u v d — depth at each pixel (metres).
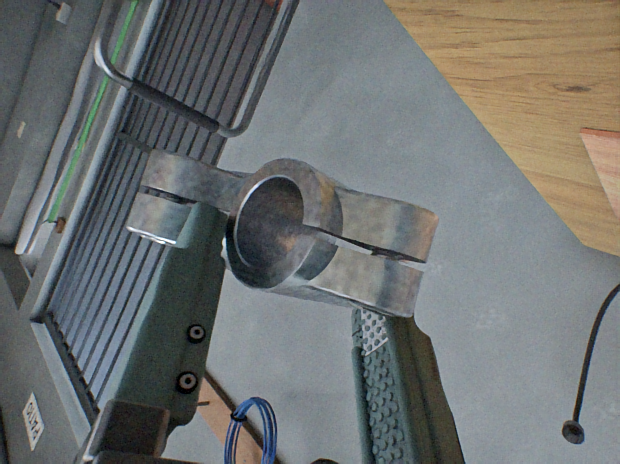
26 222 2.964
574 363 0.603
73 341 1.861
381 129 0.919
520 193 0.699
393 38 0.954
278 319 0.999
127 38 2.073
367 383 0.146
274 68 1.230
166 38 1.930
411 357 0.135
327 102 1.051
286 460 0.894
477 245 0.726
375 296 0.114
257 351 1.022
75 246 2.095
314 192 0.116
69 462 1.506
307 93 1.109
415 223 0.116
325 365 0.880
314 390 0.885
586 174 0.311
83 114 2.970
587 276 0.615
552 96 0.216
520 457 0.622
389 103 0.921
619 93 0.190
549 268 0.648
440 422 0.122
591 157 0.265
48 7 3.215
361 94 0.981
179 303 0.102
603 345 0.587
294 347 0.947
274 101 1.197
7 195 2.909
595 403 0.580
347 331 0.862
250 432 0.960
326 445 0.838
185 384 0.089
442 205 0.784
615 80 0.182
